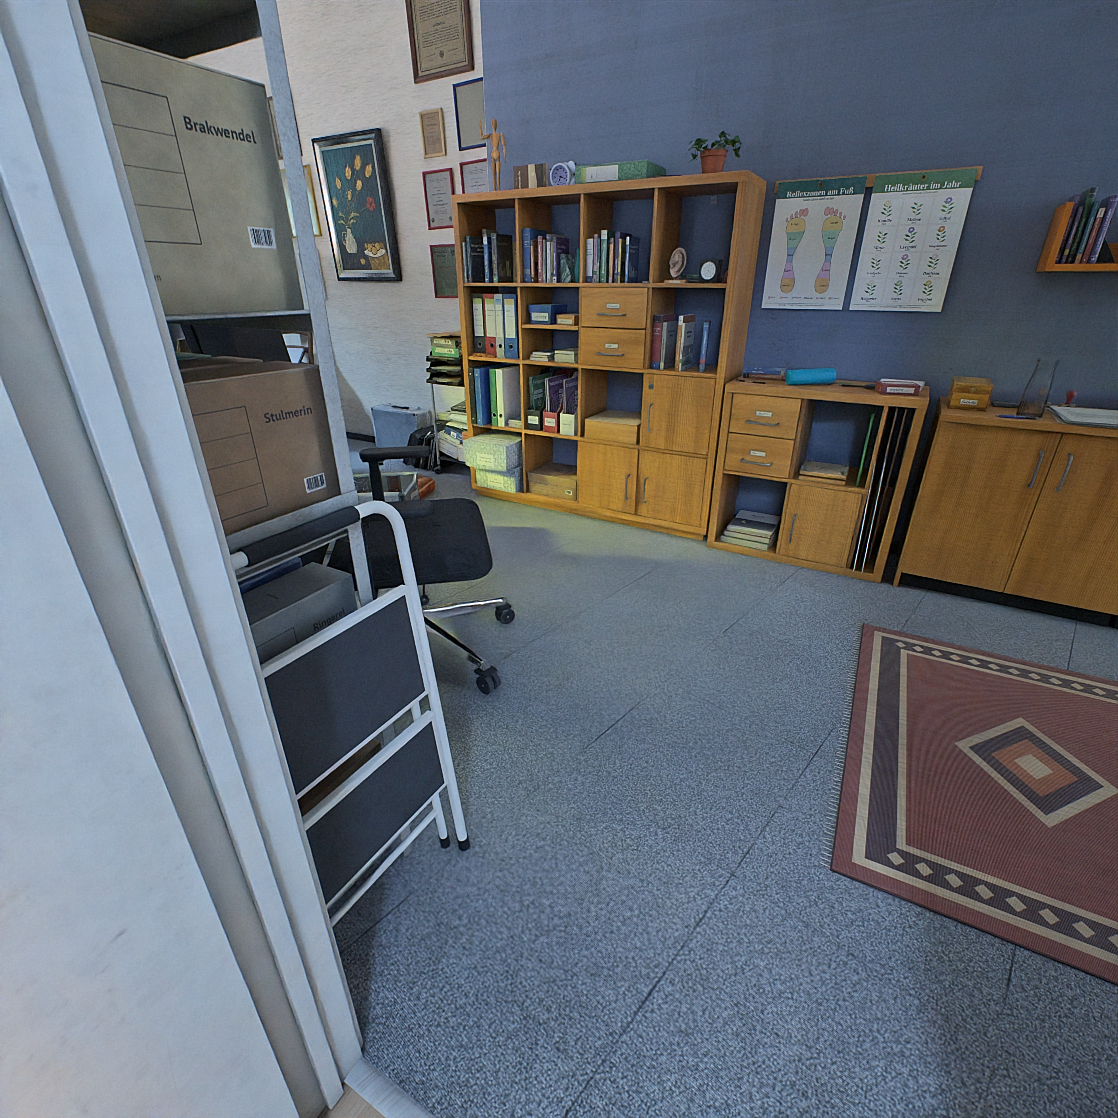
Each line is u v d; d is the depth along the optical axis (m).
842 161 2.401
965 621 2.295
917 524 2.400
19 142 0.391
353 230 4.074
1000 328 2.352
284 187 4.271
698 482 2.873
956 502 2.301
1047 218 2.167
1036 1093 0.959
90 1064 0.531
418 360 4.273
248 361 0.949
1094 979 1.117
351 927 1.204
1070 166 2.089
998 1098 0.954
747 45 2.412
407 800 1.160
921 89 2.205
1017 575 2.292
